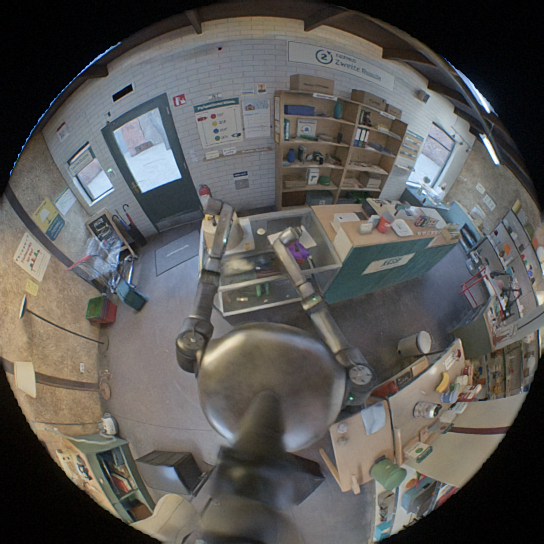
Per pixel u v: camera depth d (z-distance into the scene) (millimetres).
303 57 643
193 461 943
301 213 1320
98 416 915
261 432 93
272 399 228
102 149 923
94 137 693
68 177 820
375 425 633
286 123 1327
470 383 548
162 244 2418
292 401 292
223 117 1283
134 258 2311
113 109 565
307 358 339
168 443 1046
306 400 291
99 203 1543
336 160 1869
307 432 254
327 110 1329
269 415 141
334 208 1335
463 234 2487
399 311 1775
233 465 52
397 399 726
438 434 422
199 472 867
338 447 617
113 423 945
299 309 1750
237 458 58
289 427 261
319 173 2270
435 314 1695
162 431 1118
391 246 954
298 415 275
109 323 1734
